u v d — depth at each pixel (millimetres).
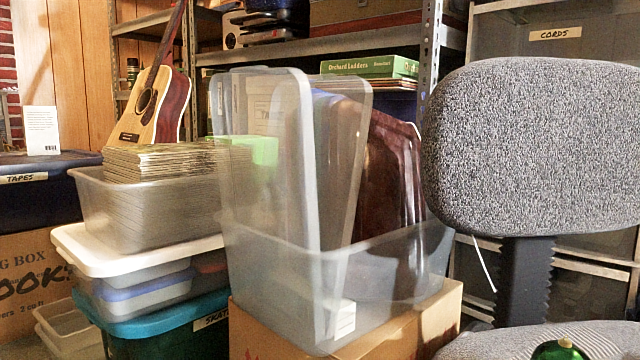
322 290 752
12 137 2324
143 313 856
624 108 575
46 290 1379
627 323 622
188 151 884
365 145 820
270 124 1576
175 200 872
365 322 755
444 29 1093
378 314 786
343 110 780
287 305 769
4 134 2258
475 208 545
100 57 2709
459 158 530
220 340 964
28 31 2402
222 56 1692
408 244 853
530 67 548
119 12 2761
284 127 1524
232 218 991
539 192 564
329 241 718
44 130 1553
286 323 749
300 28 1502
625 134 578
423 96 1128
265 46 1497
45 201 1347
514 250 631
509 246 630
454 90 525
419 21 1118
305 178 795
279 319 757
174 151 872
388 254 803
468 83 526
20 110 2336
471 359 518
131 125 1559
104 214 1604
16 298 1314
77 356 1249
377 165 833
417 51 1520
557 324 616
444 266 1510
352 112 800
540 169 560
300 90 1438
